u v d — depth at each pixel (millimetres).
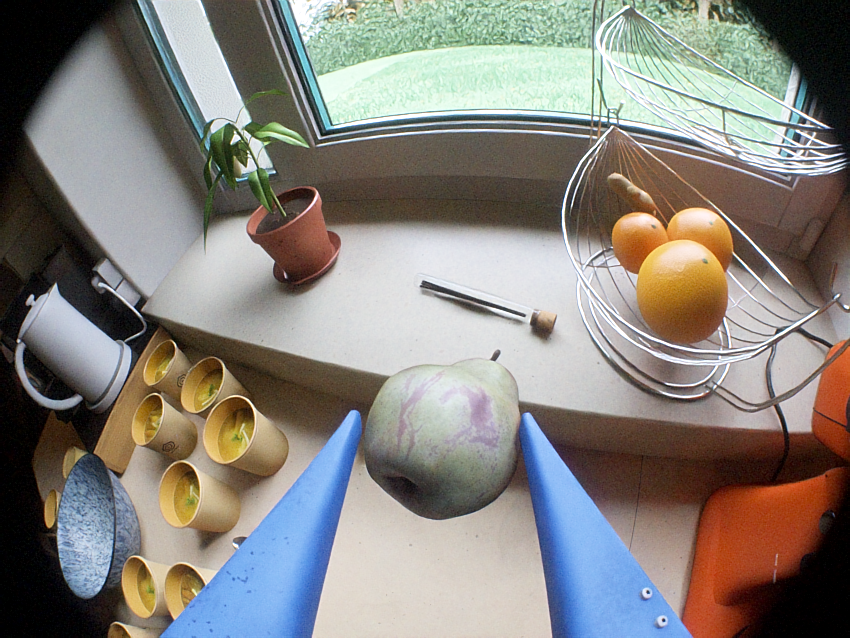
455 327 367
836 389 120
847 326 197
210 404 398
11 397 1331
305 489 100
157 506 402
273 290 471
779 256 322
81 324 390
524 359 328
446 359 345
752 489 217
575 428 317
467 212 489
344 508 379
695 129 169
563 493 96
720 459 294
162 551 349
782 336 131
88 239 422
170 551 350
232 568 67
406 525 356
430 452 120
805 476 224
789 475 239
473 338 354
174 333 568
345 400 475
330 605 300
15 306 290
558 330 339
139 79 382
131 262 513
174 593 246
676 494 298
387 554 336
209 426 385
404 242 472
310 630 65
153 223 548
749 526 190
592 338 320
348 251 486
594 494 331
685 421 248
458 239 454
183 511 333
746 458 272
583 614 56
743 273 323
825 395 134
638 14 160
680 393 265
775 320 270
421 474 120
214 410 393
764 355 253
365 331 388
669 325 224
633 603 54
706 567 207
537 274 390
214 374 469
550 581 77
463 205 502
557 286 374
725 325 286
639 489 318
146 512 395
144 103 422
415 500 132
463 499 122
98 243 427
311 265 447
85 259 532
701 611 176
